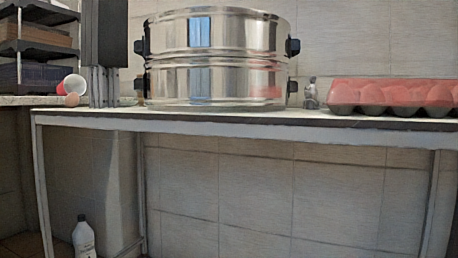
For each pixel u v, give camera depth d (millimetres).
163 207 1196
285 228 976
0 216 1292
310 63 901
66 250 1259
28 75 1078
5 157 1328
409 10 766
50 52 1226
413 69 776
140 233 1219
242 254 1055
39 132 748
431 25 744
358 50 837
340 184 889
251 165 1013
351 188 875
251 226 1030
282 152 961
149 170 1212
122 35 787
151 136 1193
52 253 782
